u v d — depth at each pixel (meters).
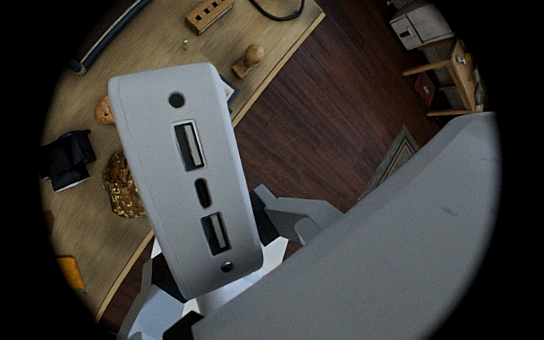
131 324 0.055
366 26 1.557
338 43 1.476
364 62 1.588
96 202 0.314
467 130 0.051
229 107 0.378
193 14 0.313
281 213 0.071
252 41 0.377
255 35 0.377
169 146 0.051
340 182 1.641
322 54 1.437
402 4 1.587
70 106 0.280
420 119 1.942
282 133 1.399
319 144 1.521
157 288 0.068
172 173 0.052
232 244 0.062
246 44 0.373
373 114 1.687
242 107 0.388
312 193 1.553
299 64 1.381
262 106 1.323
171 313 0.069
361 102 1.622
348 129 1.605
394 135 1.815
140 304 0.061
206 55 0.350
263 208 0.076
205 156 0.055
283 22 0.394
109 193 0.307
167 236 0.054
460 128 0.053
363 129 1.663
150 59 0.318
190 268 0.058
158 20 0.312
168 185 0.052
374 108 1.683
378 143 1.747
